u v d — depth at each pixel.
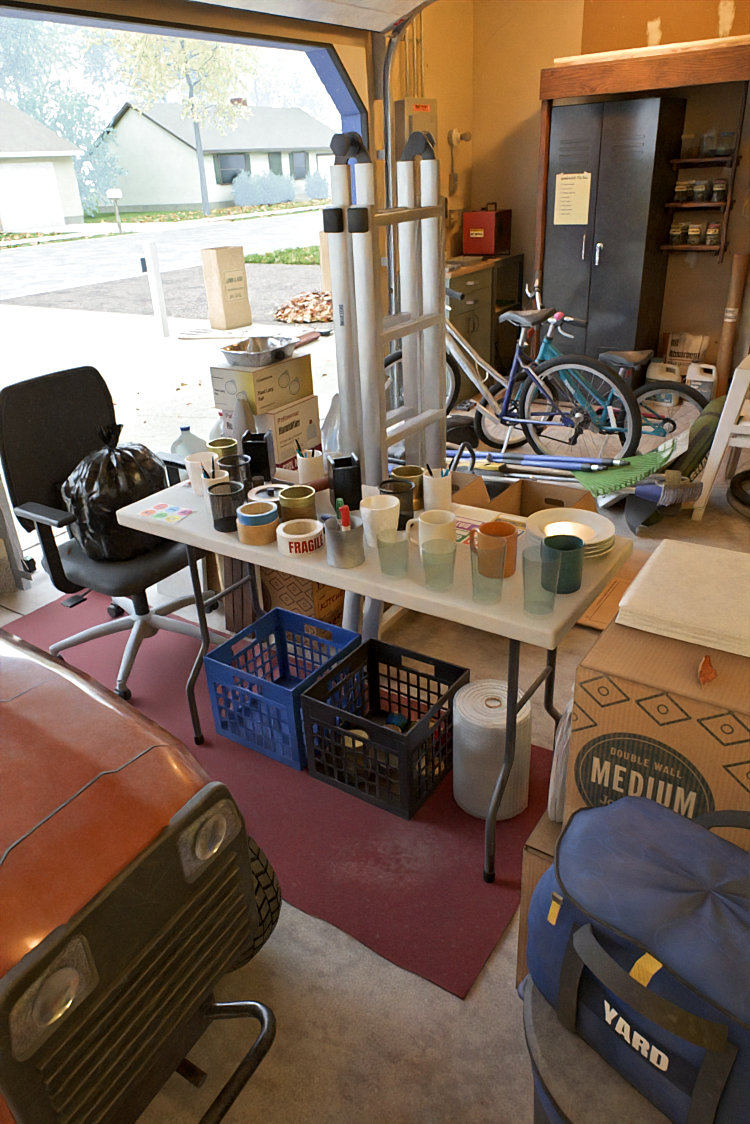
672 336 5.250
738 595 1.316
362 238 2.063
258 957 1.705
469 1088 1.442
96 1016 0.907
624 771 1.257
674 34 4.639
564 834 1.034
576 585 1.543
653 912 0.897
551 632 1.429
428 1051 1.506
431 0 4.108
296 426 2.631
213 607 3.022
